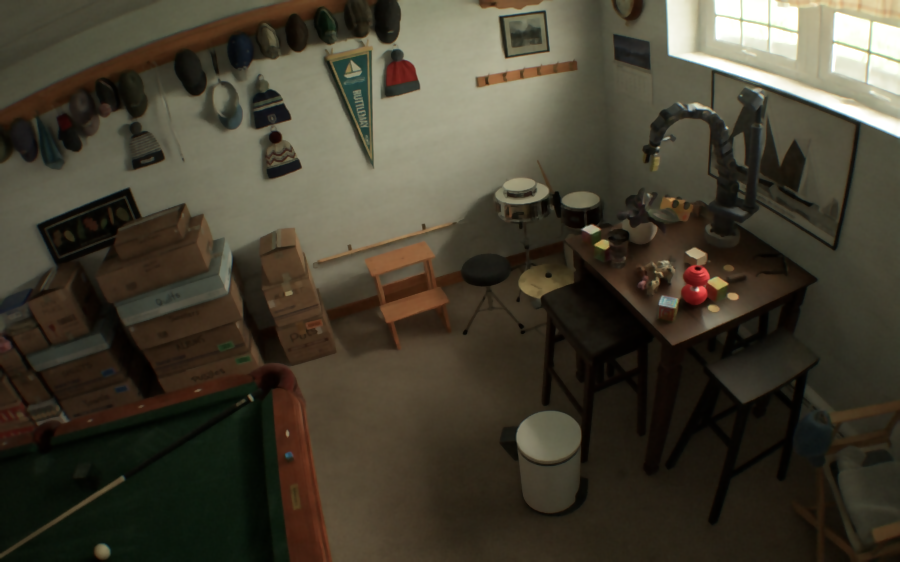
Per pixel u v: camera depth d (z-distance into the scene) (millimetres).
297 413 1808
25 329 2511
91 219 2715
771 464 2124
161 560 1349
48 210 2588
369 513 2300
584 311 2212
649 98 2908
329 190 3164
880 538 1146
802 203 2007
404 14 2751
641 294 1973
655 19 2573
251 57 2536
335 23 2598
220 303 2800
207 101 2651
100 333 2707
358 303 3618
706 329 1750
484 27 2923
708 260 2089
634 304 1930
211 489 1590
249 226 3110
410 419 2773
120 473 1664
